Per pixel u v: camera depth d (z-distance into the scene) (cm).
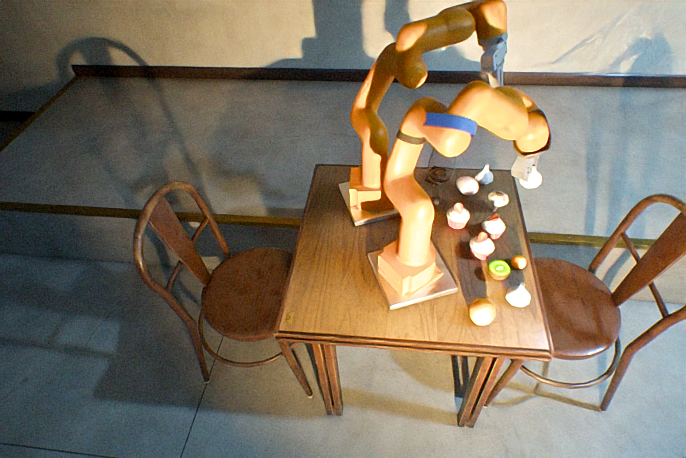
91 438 172.9
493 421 170.2
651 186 200.3
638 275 140.5
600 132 229.4
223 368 190.3
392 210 142.2
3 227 223.6
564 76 257.6
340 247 134.9
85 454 169.2
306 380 184.9
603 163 212.6
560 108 245.9
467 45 253.2
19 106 326.3
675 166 208.7
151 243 217.8
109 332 205.1
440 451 163.8
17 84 312.2
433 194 148.9
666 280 190.8
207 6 255.6
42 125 259.2
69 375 191.4
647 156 214.6
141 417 177.6
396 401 177.1
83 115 264.6
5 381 190.9
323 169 160.6
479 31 116.6
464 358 188.2
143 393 184.4
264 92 272.9
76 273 230.2
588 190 200.5
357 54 265.2
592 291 154.3
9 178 226.5
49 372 192.8
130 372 191.0
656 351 186.3
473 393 145.8
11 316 213.8
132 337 202.7
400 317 117.3
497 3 111.8
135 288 221.7
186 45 274.8
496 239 134.0
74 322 209.7
